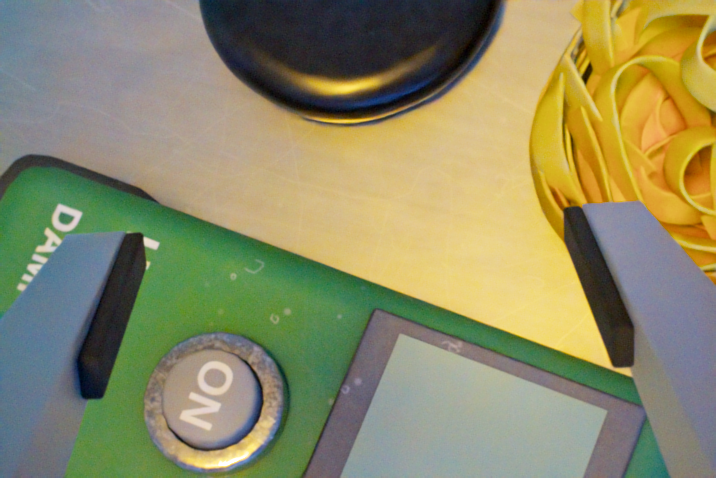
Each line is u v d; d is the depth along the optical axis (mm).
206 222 271
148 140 303
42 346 134
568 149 272
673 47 280
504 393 250
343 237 291
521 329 282
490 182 292
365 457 249
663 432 123
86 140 304
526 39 301
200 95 305
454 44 291
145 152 302
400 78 289
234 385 249
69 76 309
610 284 143
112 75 308
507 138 294
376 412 251
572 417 247
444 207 291
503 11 303
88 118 306
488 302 284
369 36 292
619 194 266
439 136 296
